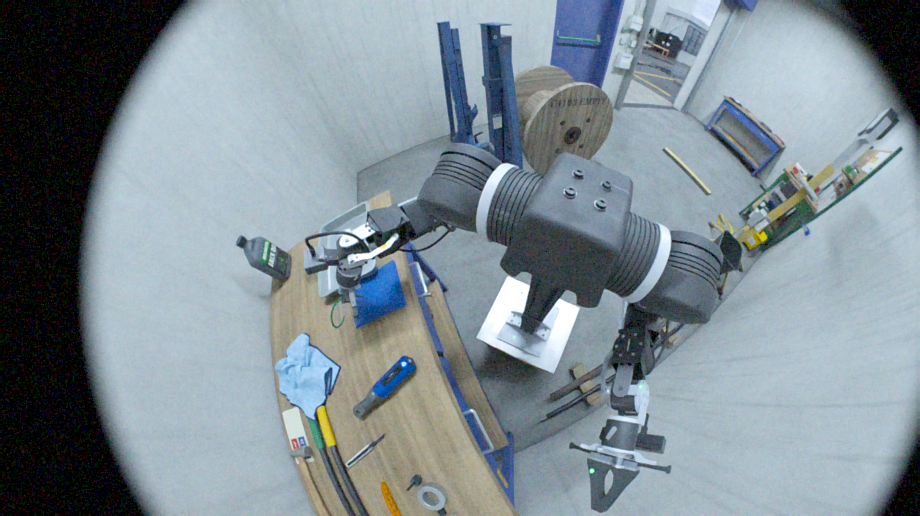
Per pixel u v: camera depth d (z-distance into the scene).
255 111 0.449
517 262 0.259
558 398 1.200
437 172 0.223
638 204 1.773
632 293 0.207
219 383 0.233
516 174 0.211
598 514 0.379
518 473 0.819
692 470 0.340
